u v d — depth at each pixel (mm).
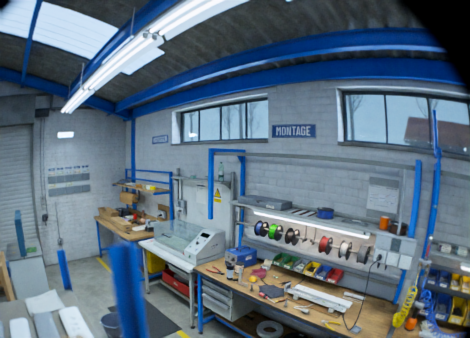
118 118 5075
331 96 2029
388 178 1761
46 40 2380
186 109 3724
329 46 1540
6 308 889
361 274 1969
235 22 1778
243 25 1814
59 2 1547
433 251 1299
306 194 2417
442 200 1385
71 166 4596
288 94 2371
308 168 2358
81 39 2433
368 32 1254
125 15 1833
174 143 4027
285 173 2569
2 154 3564
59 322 892
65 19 1950
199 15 1182
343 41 1438
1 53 2393
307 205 2428
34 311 903
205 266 2753
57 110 4164
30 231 4158
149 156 4569
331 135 2117
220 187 3224
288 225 2625
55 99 4077
